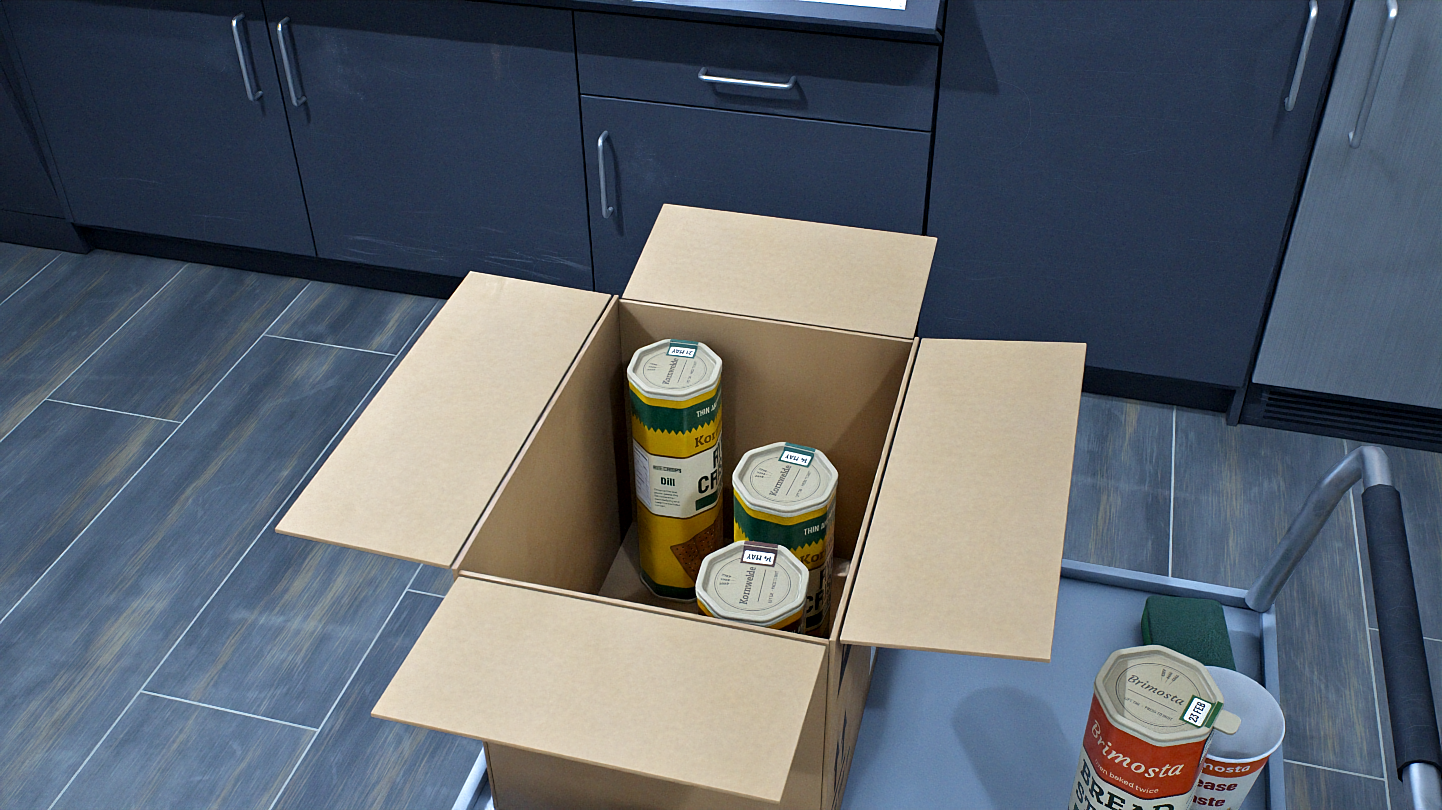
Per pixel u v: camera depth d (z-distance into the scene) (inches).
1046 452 39.99
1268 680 46.74
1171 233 95.94
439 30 101.57
